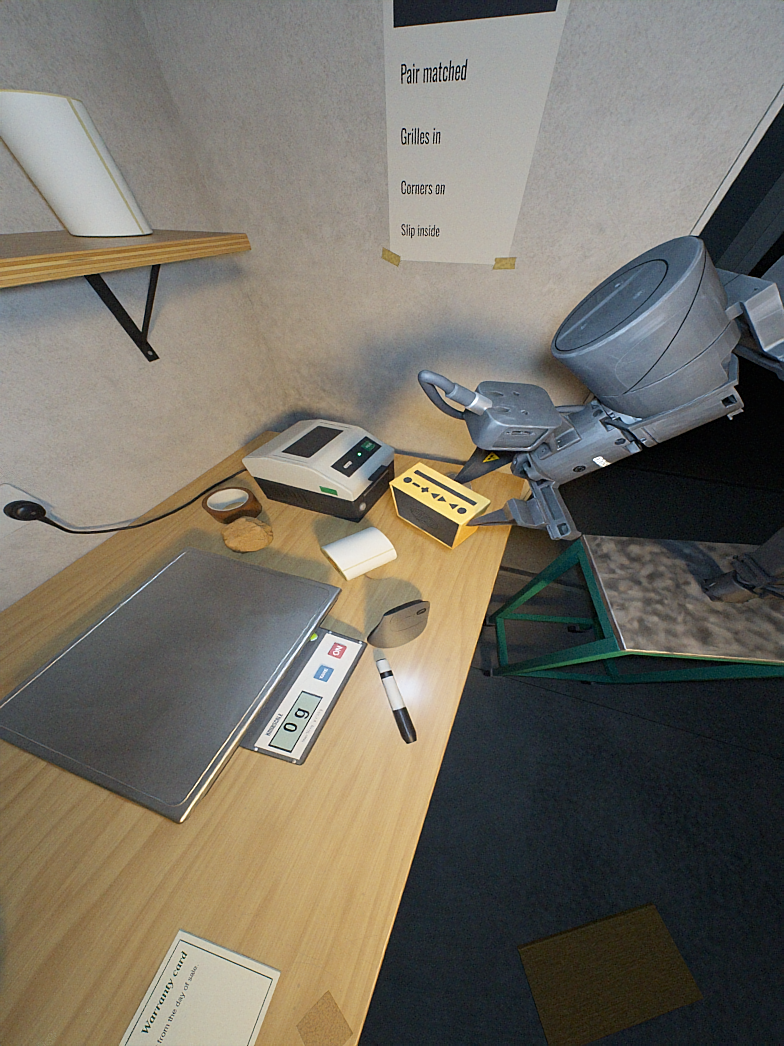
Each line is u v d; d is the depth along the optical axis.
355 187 0.481
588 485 2.033
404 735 0.374
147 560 0.566
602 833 0.925
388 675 0.419
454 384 0.155
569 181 0.416
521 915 0.818
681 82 0.336
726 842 0.915
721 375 0.149
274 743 0.354
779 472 2.148
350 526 0.629
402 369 0.727
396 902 0.296
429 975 0.754
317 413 0.934
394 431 0.908
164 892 0.299
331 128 0.436
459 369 0.687
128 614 0.437
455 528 0.310
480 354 0.646
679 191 0.398
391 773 0.362
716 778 1.015
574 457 0.212
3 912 0.290
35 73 0.347
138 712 0.355
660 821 0.944
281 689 0.388
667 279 0.121
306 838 0.325
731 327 0.136
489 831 0.926
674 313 0.124
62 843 0.321
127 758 0.326
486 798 0.976
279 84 0.415
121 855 0.316
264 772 0.362
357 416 0.898
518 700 1.166
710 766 1.036
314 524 0.632
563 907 0.828
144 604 0.448
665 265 0.125
